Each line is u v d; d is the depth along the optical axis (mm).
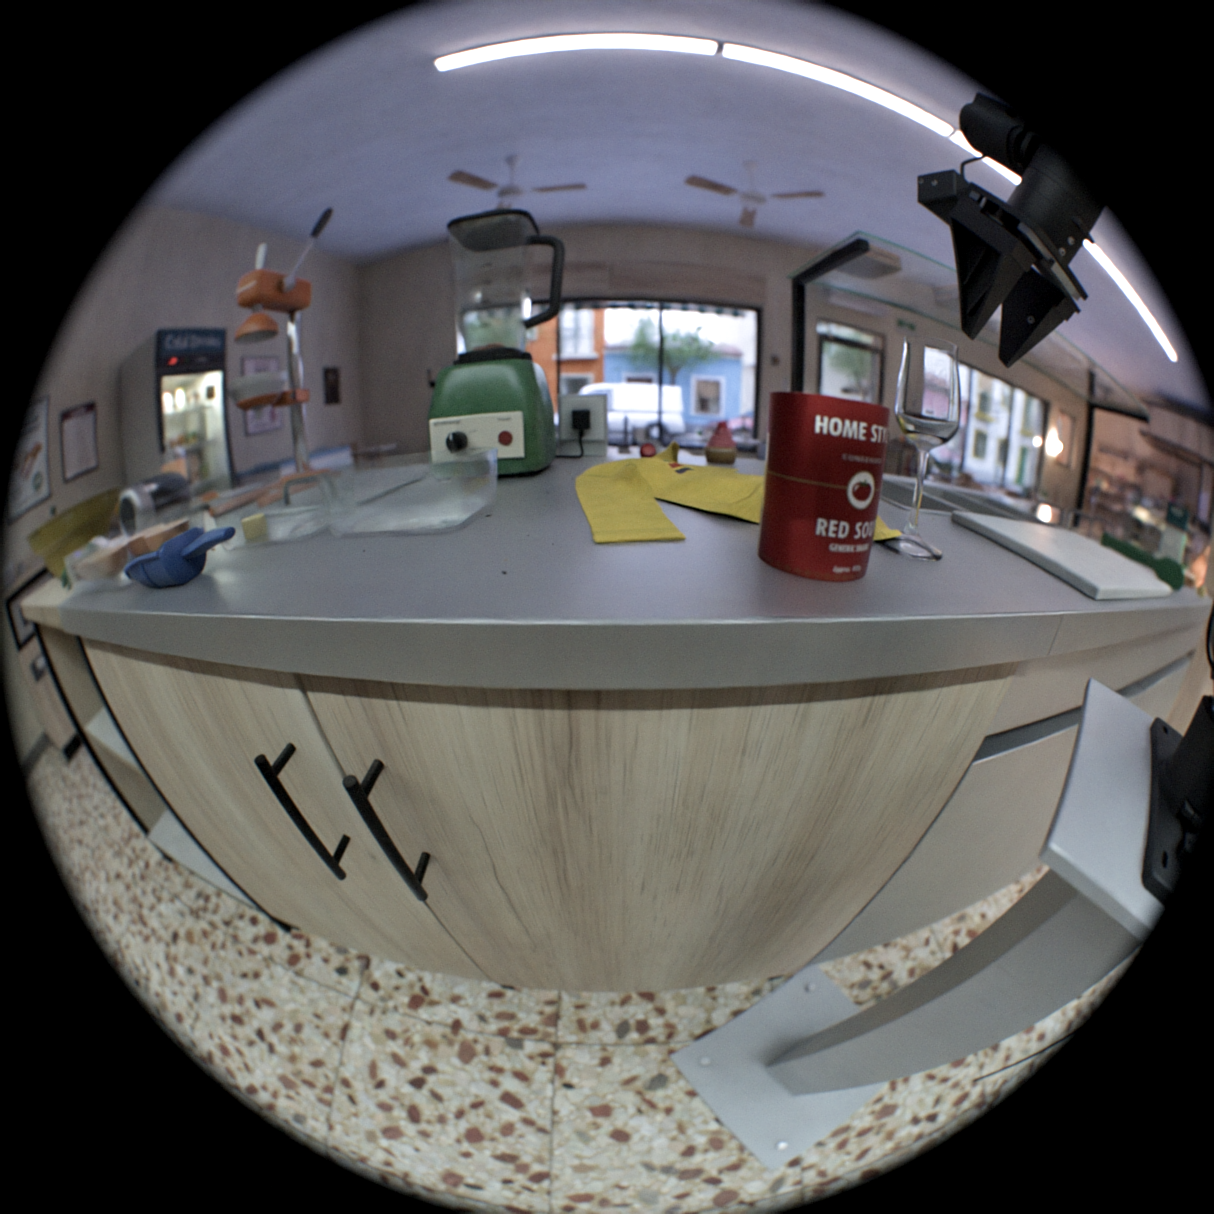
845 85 794
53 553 243
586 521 358
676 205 2993
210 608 203
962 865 419
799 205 2597
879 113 961
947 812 336
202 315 1610
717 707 250
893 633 204
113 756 486
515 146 1861
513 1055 475
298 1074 263
